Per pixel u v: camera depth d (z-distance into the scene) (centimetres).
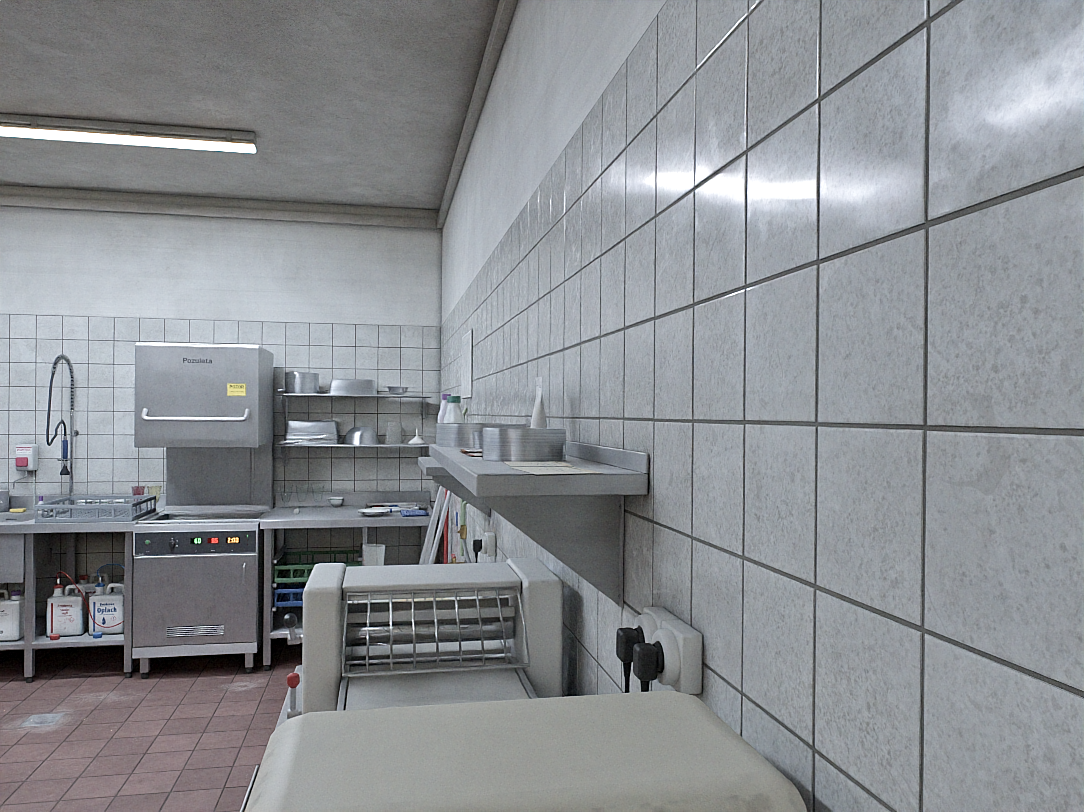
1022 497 50.1
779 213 81.1
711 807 61.1
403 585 155.5
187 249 519.3
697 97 102.5
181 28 291.8
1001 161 52.0
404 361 545.9
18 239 500.1
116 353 510.8
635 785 62.4
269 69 326.1
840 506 69.9
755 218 86.3
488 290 303.5
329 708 149.9
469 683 150.5
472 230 364.8
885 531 63.6
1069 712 46.5
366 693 144.7
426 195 513.1
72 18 285.0
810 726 74.4
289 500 530.0
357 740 70.3
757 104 86.0
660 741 70.6
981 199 53.7
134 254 513.2
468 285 379.8
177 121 385.6
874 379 65.2
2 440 498.2
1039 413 48.8
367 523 473.0
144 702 413.6
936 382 57.9
